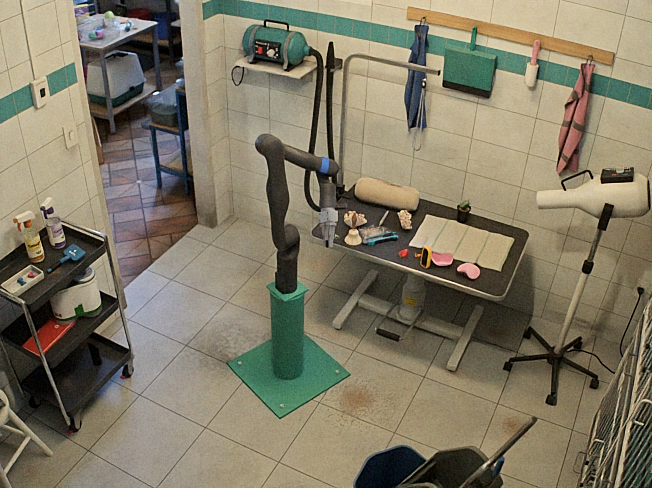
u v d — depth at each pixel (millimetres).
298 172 3913
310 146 3556
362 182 3371
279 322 3000
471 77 3023
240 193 4232
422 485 2006
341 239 3175
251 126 3882
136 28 5147
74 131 2811
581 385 3264
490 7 2844
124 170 4821
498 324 3625
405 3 3023
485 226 3308
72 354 3138
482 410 3129
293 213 4115
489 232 3257
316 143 3733
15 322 2773
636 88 2727
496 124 3159
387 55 3223
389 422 3061
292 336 3052
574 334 3571
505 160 3244
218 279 3855
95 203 3109
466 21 2920
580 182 3112
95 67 5163
